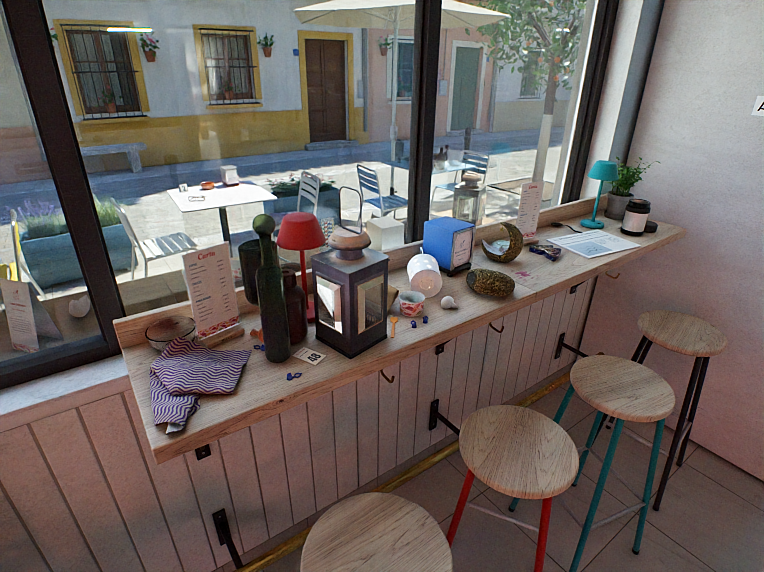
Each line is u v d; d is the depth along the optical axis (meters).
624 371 1.427
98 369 1.063
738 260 1.775
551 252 1.503
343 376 0.937
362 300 0.924
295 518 1.625
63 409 0.987
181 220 5.178
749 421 1.883
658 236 1.728
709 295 1.898
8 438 0.942
